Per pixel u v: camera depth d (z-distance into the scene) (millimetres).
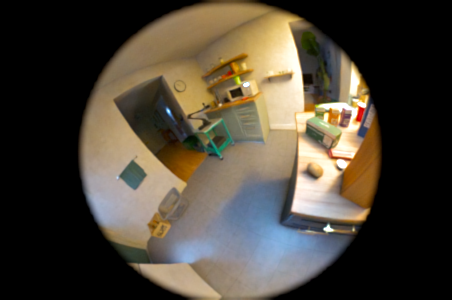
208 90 1938
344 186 128
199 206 1261
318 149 274
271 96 1503
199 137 1966
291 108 1453
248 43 904
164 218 1001
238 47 1020
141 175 974
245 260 544
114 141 660
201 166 2002
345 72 466
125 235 573
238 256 598
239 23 612
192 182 1724
